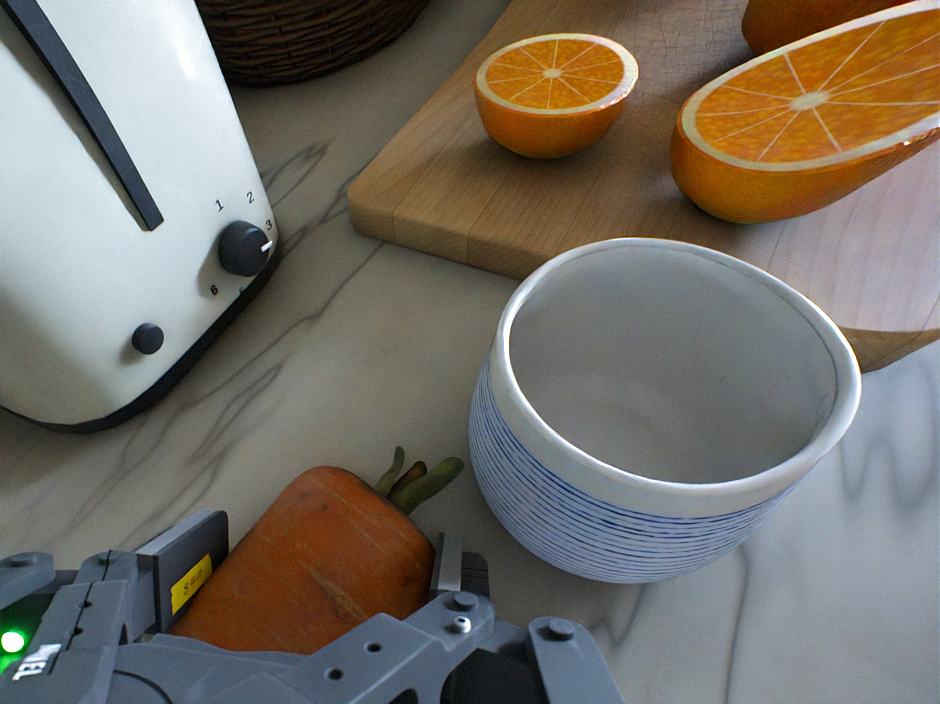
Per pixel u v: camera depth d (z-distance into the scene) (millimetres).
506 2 414
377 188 275
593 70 246
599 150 271
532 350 199
